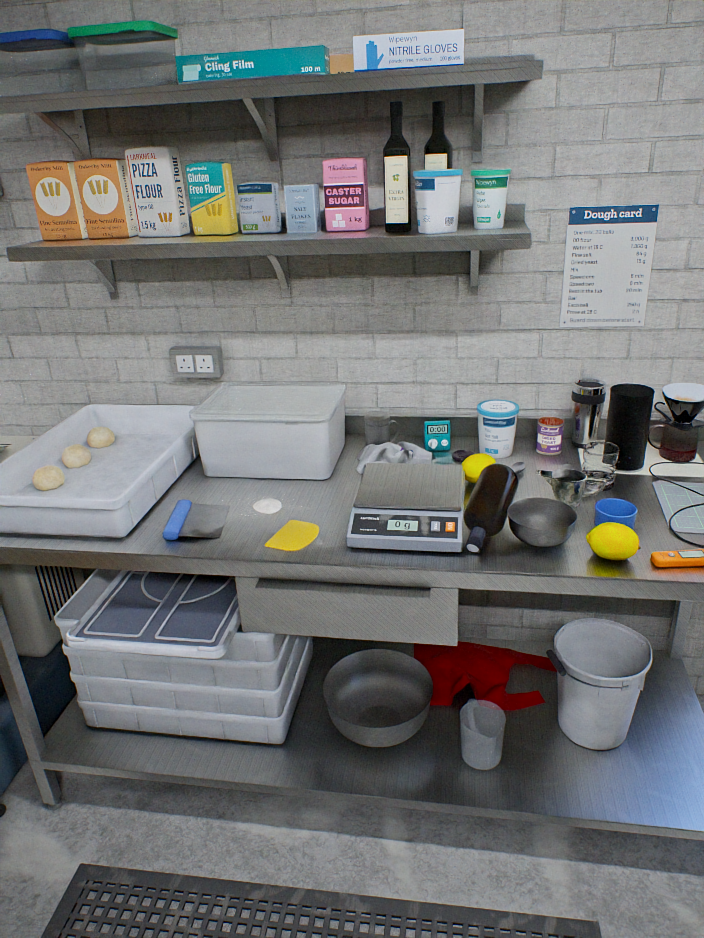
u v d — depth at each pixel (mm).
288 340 1938
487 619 2230
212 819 1885
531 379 1874
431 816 1863
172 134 1755
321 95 1663
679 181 1618
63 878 1749
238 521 1562
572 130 1609
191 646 1628
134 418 2047
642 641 1788
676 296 1726
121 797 1964
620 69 1544
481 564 1358
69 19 1681
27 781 2030
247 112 1705
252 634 1693
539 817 1634
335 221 1650
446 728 1883
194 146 1759
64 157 1823
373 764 1784
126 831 1863
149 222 1718
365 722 1914
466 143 1656
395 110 1500
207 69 1457
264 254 1584
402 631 1437
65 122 1785
